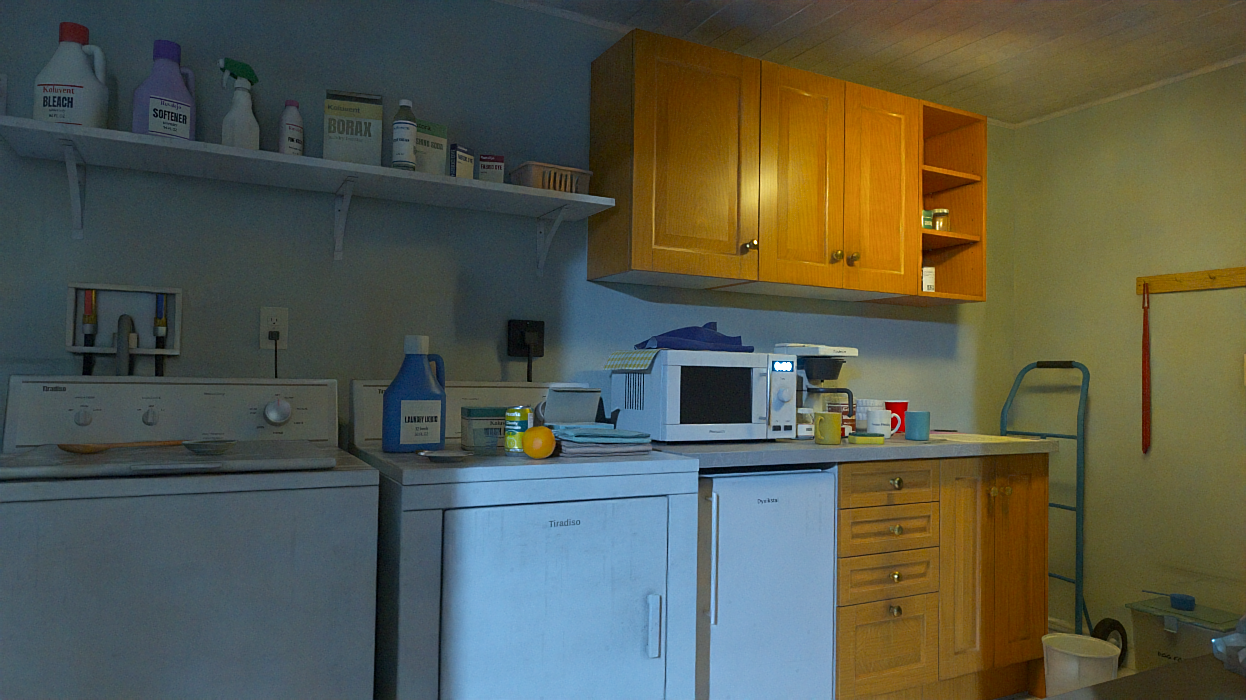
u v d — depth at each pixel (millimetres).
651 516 1804
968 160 3136
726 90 2510
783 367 2458
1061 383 3422
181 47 2084
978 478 2655
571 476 1717
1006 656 2699
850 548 2377
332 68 2260
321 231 2239
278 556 1461
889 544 2452
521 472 1663
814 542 2295
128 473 1369
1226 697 624
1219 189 2907
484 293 2459
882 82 3159
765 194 2574
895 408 3047
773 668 2219
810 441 2539
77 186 1901
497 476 1639
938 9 2534
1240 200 2847
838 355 2711
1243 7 2485
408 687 1547
